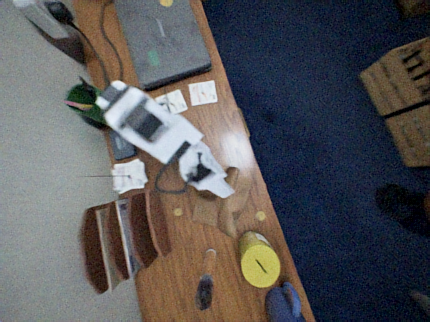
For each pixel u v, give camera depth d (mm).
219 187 207
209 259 342
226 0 1441
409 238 1128
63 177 308
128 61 471
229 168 407
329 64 1333
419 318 1057
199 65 428
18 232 225
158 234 351
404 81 1056
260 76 1329
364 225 1144
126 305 358
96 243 302
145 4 458
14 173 241
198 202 403
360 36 1365
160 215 386
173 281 382
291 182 1195
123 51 476
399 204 1149
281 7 1421
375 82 1293
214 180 198
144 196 399
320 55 1347
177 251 392
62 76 385
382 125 1249
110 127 442
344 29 1378
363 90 1294
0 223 212
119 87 228
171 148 170
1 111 250
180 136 171
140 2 459
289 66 1338
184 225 400
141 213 365
